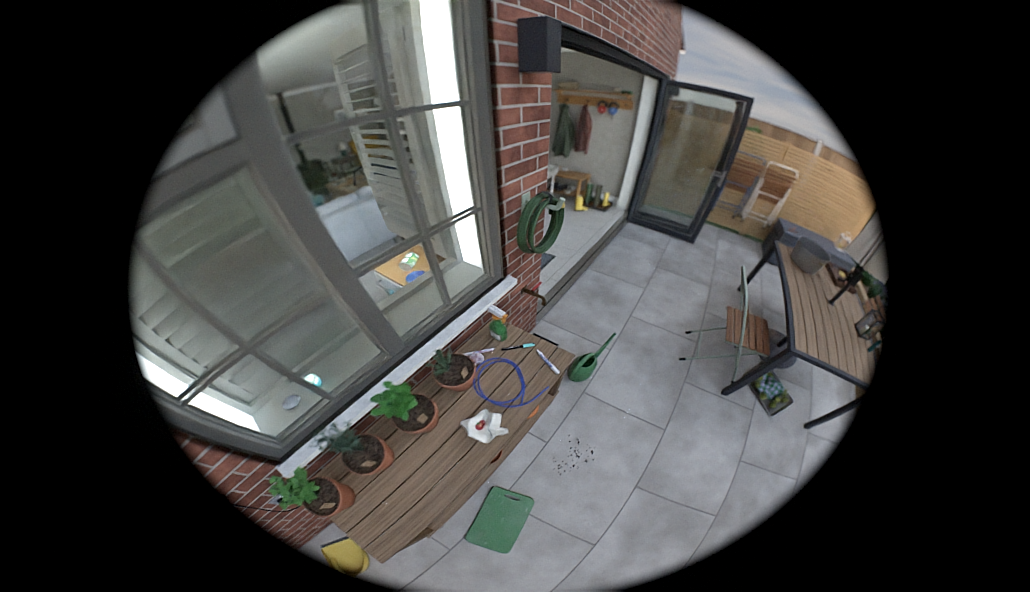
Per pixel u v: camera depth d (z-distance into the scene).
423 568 0.827
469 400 0.934
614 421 1.509
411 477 0.713
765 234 2.977
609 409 1.574
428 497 0.664
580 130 3.167
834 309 1.210
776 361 1.134
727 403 1.509
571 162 3.736
